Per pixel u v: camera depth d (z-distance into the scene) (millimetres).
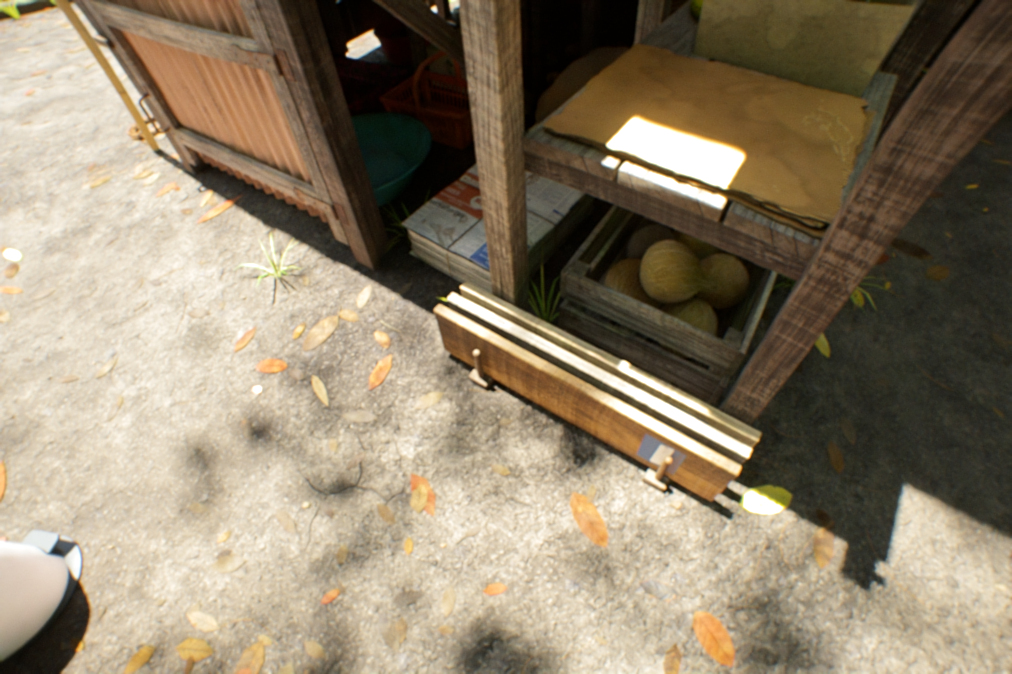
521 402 923
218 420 943
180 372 1020
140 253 1278
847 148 566
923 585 673
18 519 841
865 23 600
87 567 780
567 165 636
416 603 725
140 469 887
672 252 818
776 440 833
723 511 770
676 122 614
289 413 942
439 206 1126
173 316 1122
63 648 707
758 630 659
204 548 790
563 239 1158
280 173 1115
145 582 759
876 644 635
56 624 730
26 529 828
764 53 698
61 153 1680
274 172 1120
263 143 1085
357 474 860
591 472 833
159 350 1062
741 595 691
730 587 699
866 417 840
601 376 773
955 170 1240
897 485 762
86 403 989
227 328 1084
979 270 1024
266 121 1007
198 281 1186
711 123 613
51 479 885
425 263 1153
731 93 658
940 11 630
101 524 824
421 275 1131
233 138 1163
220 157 1243
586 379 797
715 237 572
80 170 1592
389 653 683
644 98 654
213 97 1068
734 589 697
